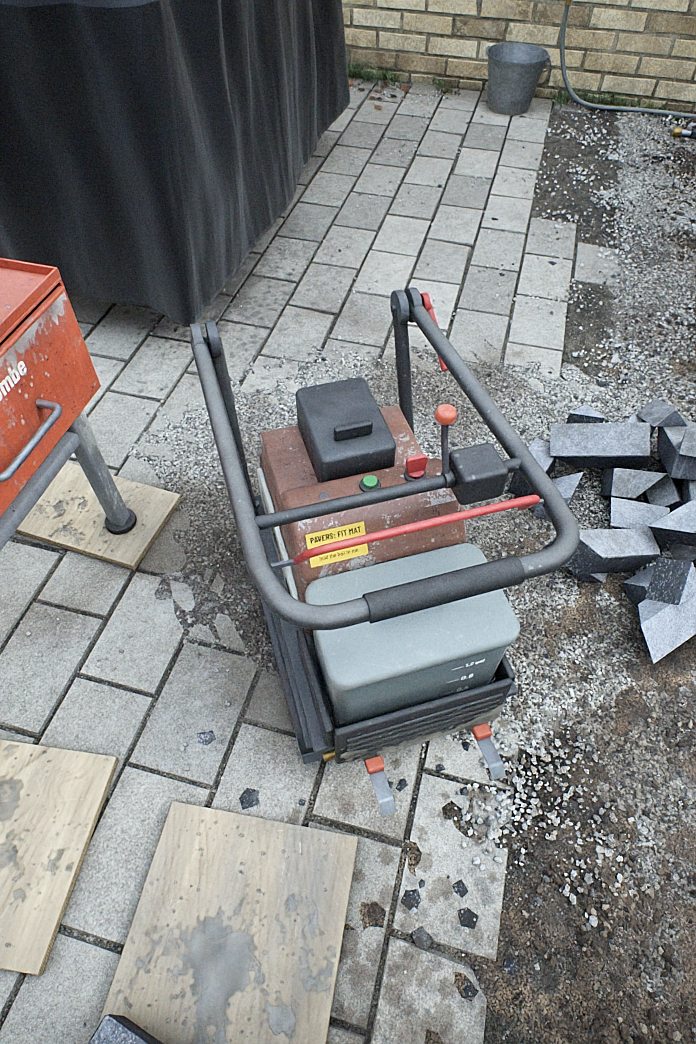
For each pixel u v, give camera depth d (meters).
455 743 1.128
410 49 2.927
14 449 0.901
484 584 0.724
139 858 1.012
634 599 1.291
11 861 0.991
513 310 1.921
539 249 2.127
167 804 1.061
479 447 0.868
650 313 1.908
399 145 2.596
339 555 0.939
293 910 0.955
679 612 1.198
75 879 0.988
